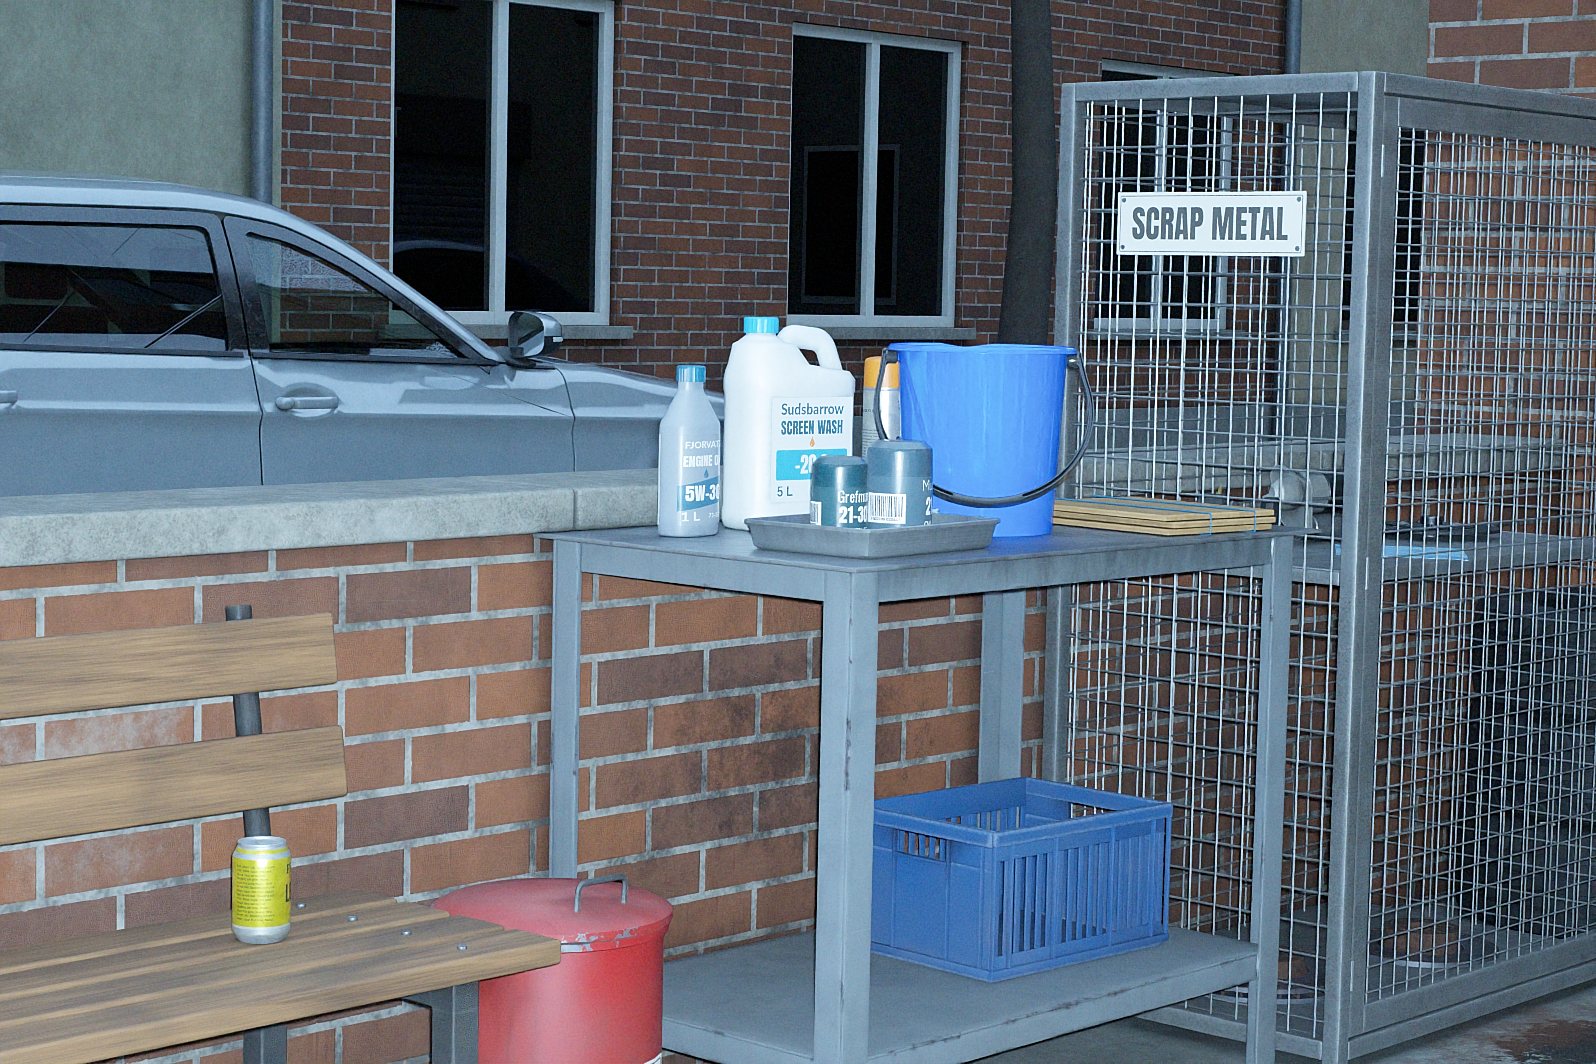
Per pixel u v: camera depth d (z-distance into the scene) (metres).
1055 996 4.071
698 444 3.969
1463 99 4.565
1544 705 5.458
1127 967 4.255
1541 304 6.137
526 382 8.322
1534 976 4.953
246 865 3.295
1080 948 4.271
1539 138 4.757
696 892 4.300
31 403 7.102
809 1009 3.967
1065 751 4.870
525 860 4.044
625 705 4.164
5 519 3.374
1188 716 5.151
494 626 3.970
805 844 4.469
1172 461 4.682
